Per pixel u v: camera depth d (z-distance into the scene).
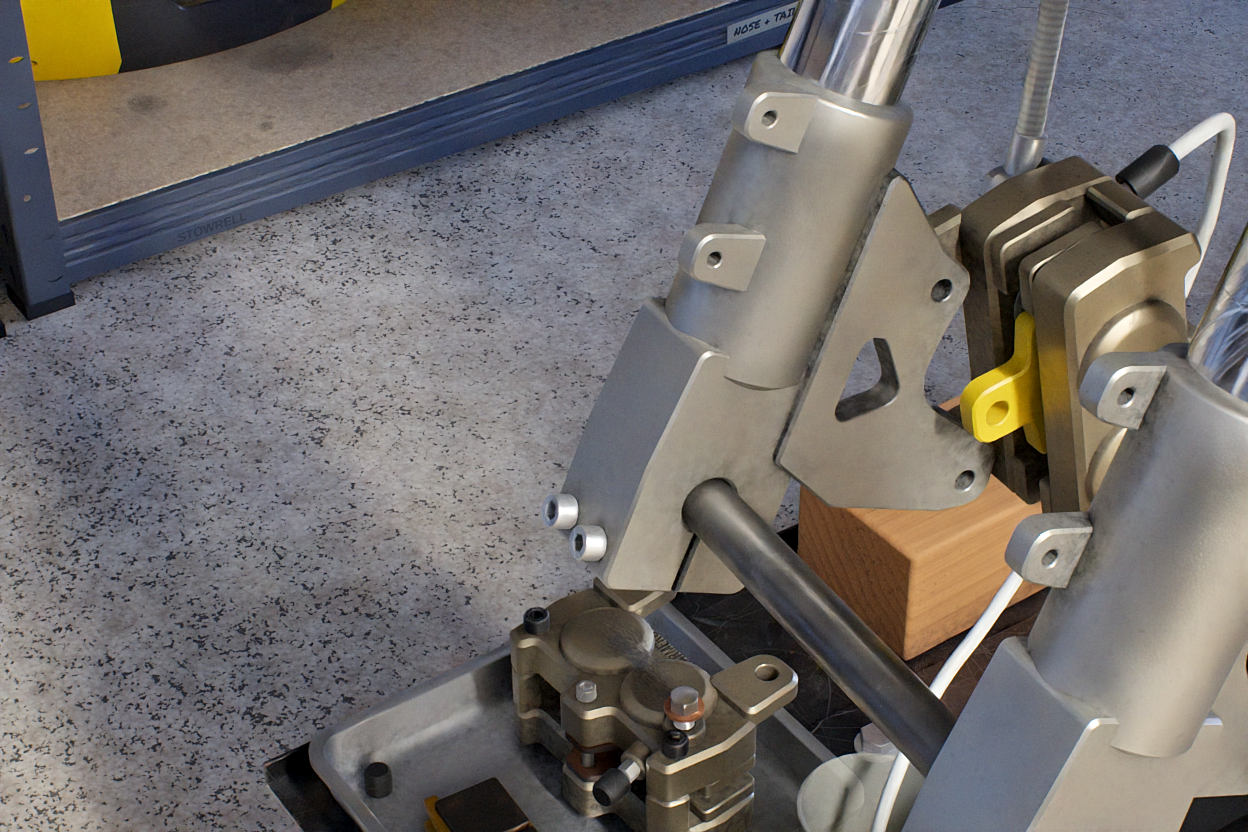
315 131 1.984
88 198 1.905
